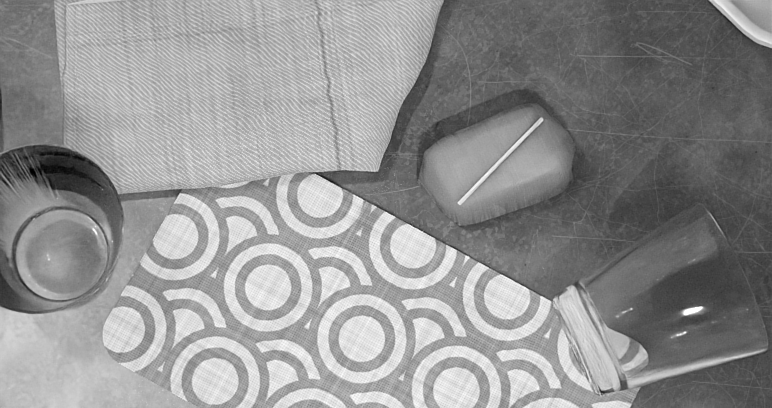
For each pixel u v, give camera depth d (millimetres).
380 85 1036
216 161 1030
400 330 1034
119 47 1057
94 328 1037
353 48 1038
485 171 1023
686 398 1031
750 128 1061
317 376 1029
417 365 1030
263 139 1028
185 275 1039
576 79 1066
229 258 1041
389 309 1036
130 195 1052
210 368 1029
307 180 1050
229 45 1052
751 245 1048
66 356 1034
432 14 1050
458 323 1035
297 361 1030
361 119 1028
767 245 1048
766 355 1036
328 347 1032
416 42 1046
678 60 1069
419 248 1043
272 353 1031
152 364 1029
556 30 1072
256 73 1044
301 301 1037
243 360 1030
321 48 1041
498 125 1029
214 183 1034
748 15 1073
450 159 1024
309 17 1048
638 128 1061
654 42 1071
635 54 1069
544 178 1025
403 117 1061
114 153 1030
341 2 1046
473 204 1023
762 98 1064
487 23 1072
